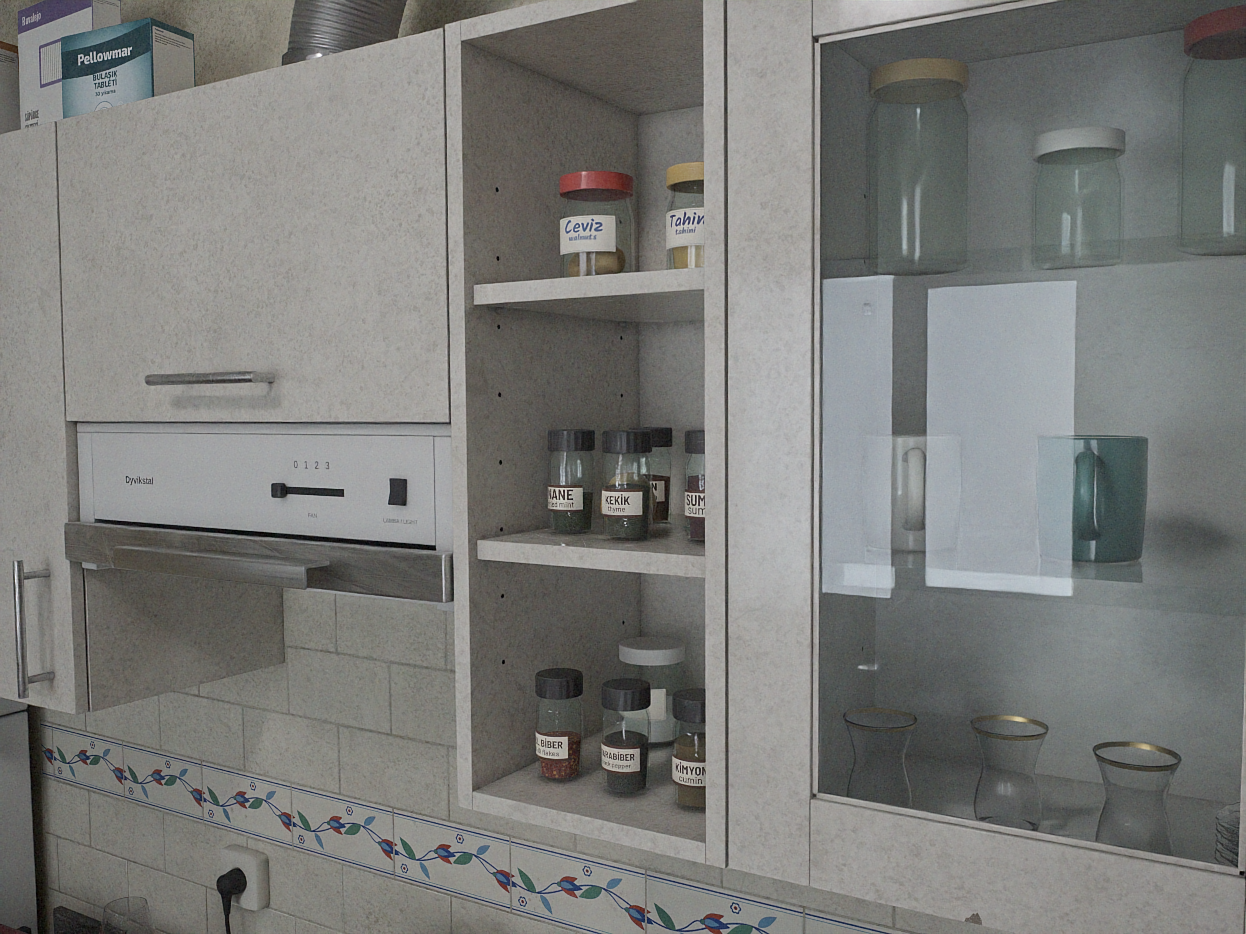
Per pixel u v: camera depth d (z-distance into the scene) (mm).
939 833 807
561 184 1046
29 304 1359
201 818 1759
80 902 1946
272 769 1665
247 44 1610
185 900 1792
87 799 1917
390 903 1554
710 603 894
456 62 997
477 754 1039
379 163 1051
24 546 1393
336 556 1096
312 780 1621
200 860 1766
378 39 1251
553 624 1141
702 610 1251
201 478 1229
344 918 1603
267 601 1606
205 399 1198
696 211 990
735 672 885
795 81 832
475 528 1029
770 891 1246
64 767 1948
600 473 1211
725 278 873
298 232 1112
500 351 1055
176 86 1471
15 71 1684
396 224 1044
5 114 1670
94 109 1481
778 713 868
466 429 1015
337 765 1593
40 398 1358
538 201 1101
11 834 1918
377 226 1056
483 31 980
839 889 849
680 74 1101
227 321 1173
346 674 1573
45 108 1619
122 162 1251
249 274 1152
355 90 1062
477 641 1035
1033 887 774
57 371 1336
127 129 1243
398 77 1033
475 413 1025
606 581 1227
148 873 1839
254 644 1588
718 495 885
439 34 1005
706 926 1292
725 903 1277
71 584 1348
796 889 1230
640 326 1273
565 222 1040
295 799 1643
